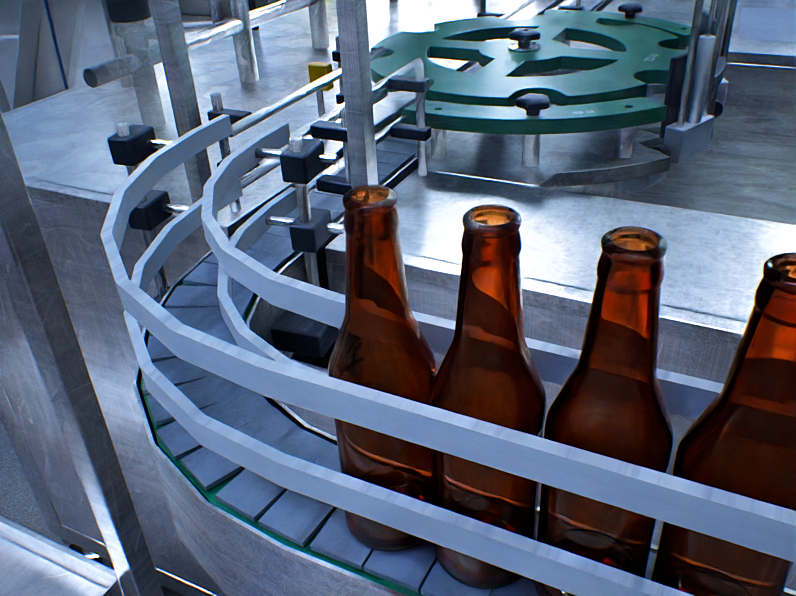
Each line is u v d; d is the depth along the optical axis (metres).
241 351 0.411
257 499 0.498
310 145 0.667
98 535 1.446
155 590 1.155
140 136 0.719
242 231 0.693
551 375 0.404
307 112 1.185
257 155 0.693
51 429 1.311
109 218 0.566
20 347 1.214
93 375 1.153
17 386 1.288
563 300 0.694
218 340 0.421
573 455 0.332
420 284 0.765
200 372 0.620
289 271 0.776
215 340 0.421
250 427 0.559
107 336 1.080
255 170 0.829
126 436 1.202
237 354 0.409
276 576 0.489
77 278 1.041
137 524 1.085
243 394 0.592
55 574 1.202
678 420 0.705
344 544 0.463
